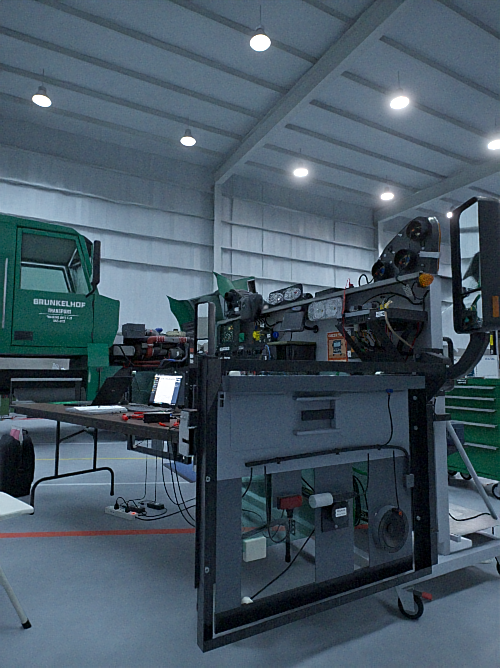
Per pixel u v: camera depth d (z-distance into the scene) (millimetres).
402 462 1734
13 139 14994
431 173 18877
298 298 2814
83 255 5977
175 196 17719
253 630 1301
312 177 19486
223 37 11354
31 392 6324
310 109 14446
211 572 1293
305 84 12668
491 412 3353
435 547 1806
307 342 2713
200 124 15283
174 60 12203
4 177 14576
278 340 3034
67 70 12630
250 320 3210
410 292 2021
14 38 11171
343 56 11162
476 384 3473
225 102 14082
